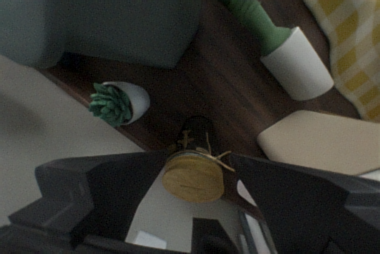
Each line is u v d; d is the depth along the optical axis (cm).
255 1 9.4
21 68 18.7
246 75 15.8
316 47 12.5
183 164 8.6
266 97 16.9
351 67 12.7
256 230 28.0
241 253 24.2
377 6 9.7
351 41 11.5
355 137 8.7
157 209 19.4
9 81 16.0
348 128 9.6
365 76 12.9
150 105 21.2
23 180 10.9
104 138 21.9
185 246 17.7
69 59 16.6
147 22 5.4
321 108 16.1
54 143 15.2
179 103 20.0
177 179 9.3
